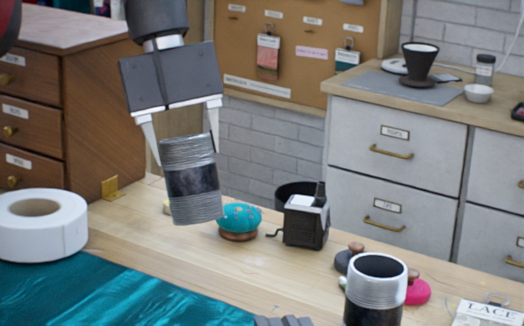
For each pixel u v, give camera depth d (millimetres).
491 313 1127
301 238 1296
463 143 2357
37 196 1297
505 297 1191
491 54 2750
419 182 2465
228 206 1327
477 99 2397
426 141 2414
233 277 1208
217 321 1097
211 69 1139
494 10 2700
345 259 1237
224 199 1457
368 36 2935
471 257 2450
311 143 3216
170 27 1103
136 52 1424
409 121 2422
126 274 1197
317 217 1275
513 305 1171
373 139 2501
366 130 2503
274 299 1158
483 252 2425
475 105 2384
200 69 1135
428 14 2821
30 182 1397
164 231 1332
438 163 2415
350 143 2545
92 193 1409
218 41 3267
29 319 1073
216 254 1270
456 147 2371
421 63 2468
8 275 1172
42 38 1308
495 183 2343
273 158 3328
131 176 1491
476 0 2720
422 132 2412
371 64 2739
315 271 1237
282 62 3147
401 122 2437
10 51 1328
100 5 3153
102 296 1138
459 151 2370
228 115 3377
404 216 2525
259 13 3134
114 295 1142
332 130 2564
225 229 1304
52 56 1282
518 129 2246
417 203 2489
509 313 1129
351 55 2952
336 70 3002
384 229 2574
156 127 3184
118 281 1178
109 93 1388
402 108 2406
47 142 1345
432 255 2515
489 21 2719
